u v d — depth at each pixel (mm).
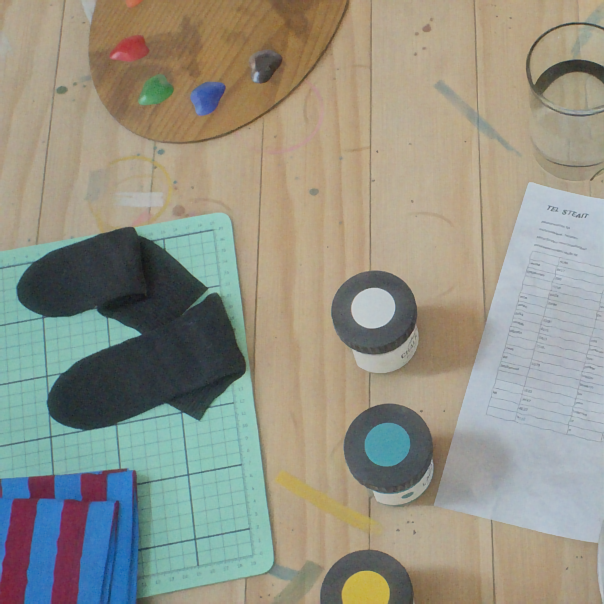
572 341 1068
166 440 1031
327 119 1148
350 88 1160
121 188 1120
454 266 1094
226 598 986
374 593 922
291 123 1146
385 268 1093
